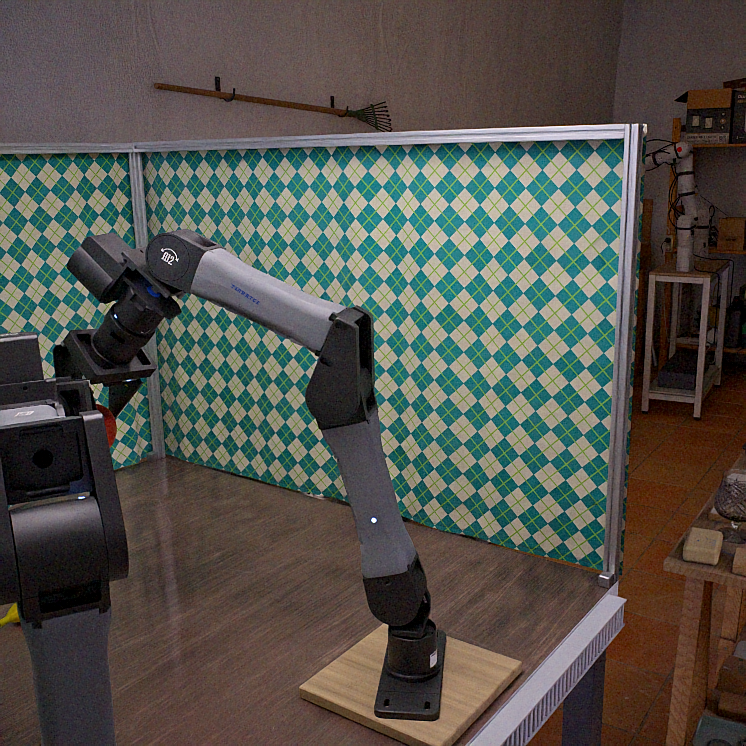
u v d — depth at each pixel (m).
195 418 1.889
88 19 2.642
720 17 6.086
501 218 1.361
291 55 3.446
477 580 1.367
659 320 6.785
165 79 2.928
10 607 1.307
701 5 6.138
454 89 4.558
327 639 1.207
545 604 1.290
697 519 1.970
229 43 3.152
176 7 2.926
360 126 3.897
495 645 1.184
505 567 1.408
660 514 3.849
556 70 5.615
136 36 2.803
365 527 1.032
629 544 3.561
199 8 3.011
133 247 1.852
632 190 1.203
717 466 4.419
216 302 1.010
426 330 1.483
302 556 1.461
